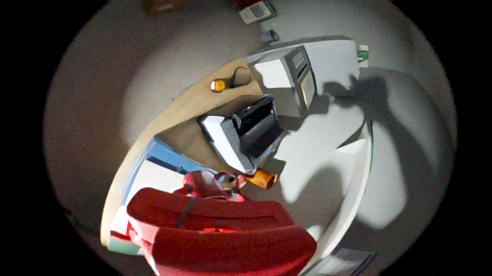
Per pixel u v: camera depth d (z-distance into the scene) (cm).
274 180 65.8
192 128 39.1
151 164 23.4
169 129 32.8
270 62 50.2
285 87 60.8
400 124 40.4
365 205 31.2
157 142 24.7
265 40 146.5
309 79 70.8
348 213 23.9
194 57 91.1
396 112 46.5
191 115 37.8
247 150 37.7
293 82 54.5
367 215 26.3
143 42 46.6
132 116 64.8
